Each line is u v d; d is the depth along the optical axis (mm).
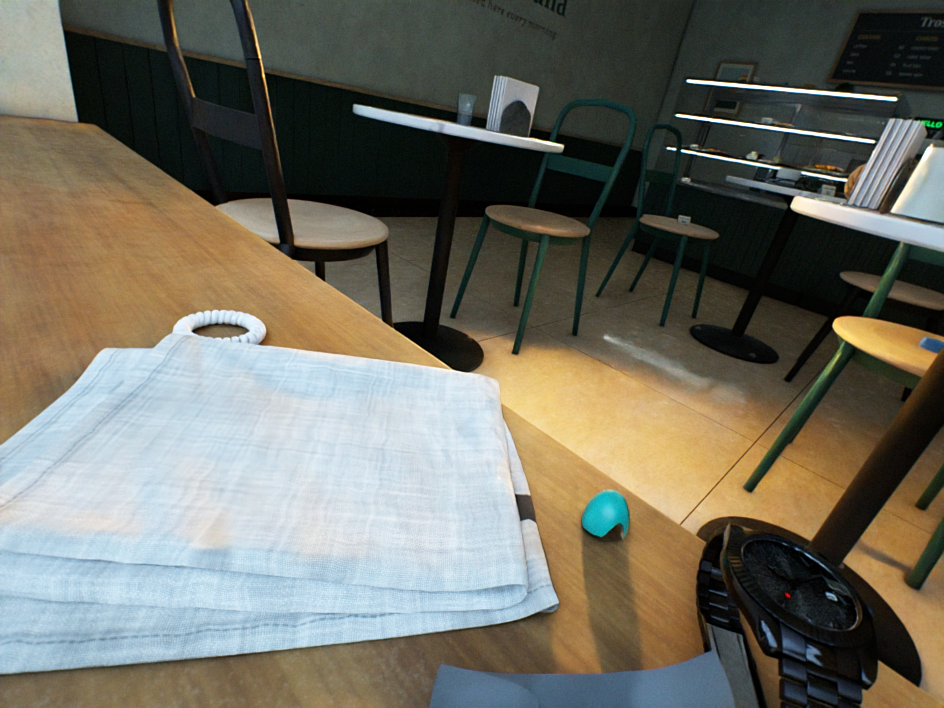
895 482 781
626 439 1347
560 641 167
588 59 4675
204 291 376
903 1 4308
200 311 344
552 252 3363
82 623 144
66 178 611
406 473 217
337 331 354
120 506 174
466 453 235
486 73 3898
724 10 5296
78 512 168
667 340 2147
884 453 780
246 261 454
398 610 164
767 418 1623
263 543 169
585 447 1276
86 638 140
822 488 1301
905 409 758
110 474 187
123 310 325
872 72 4530
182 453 204
